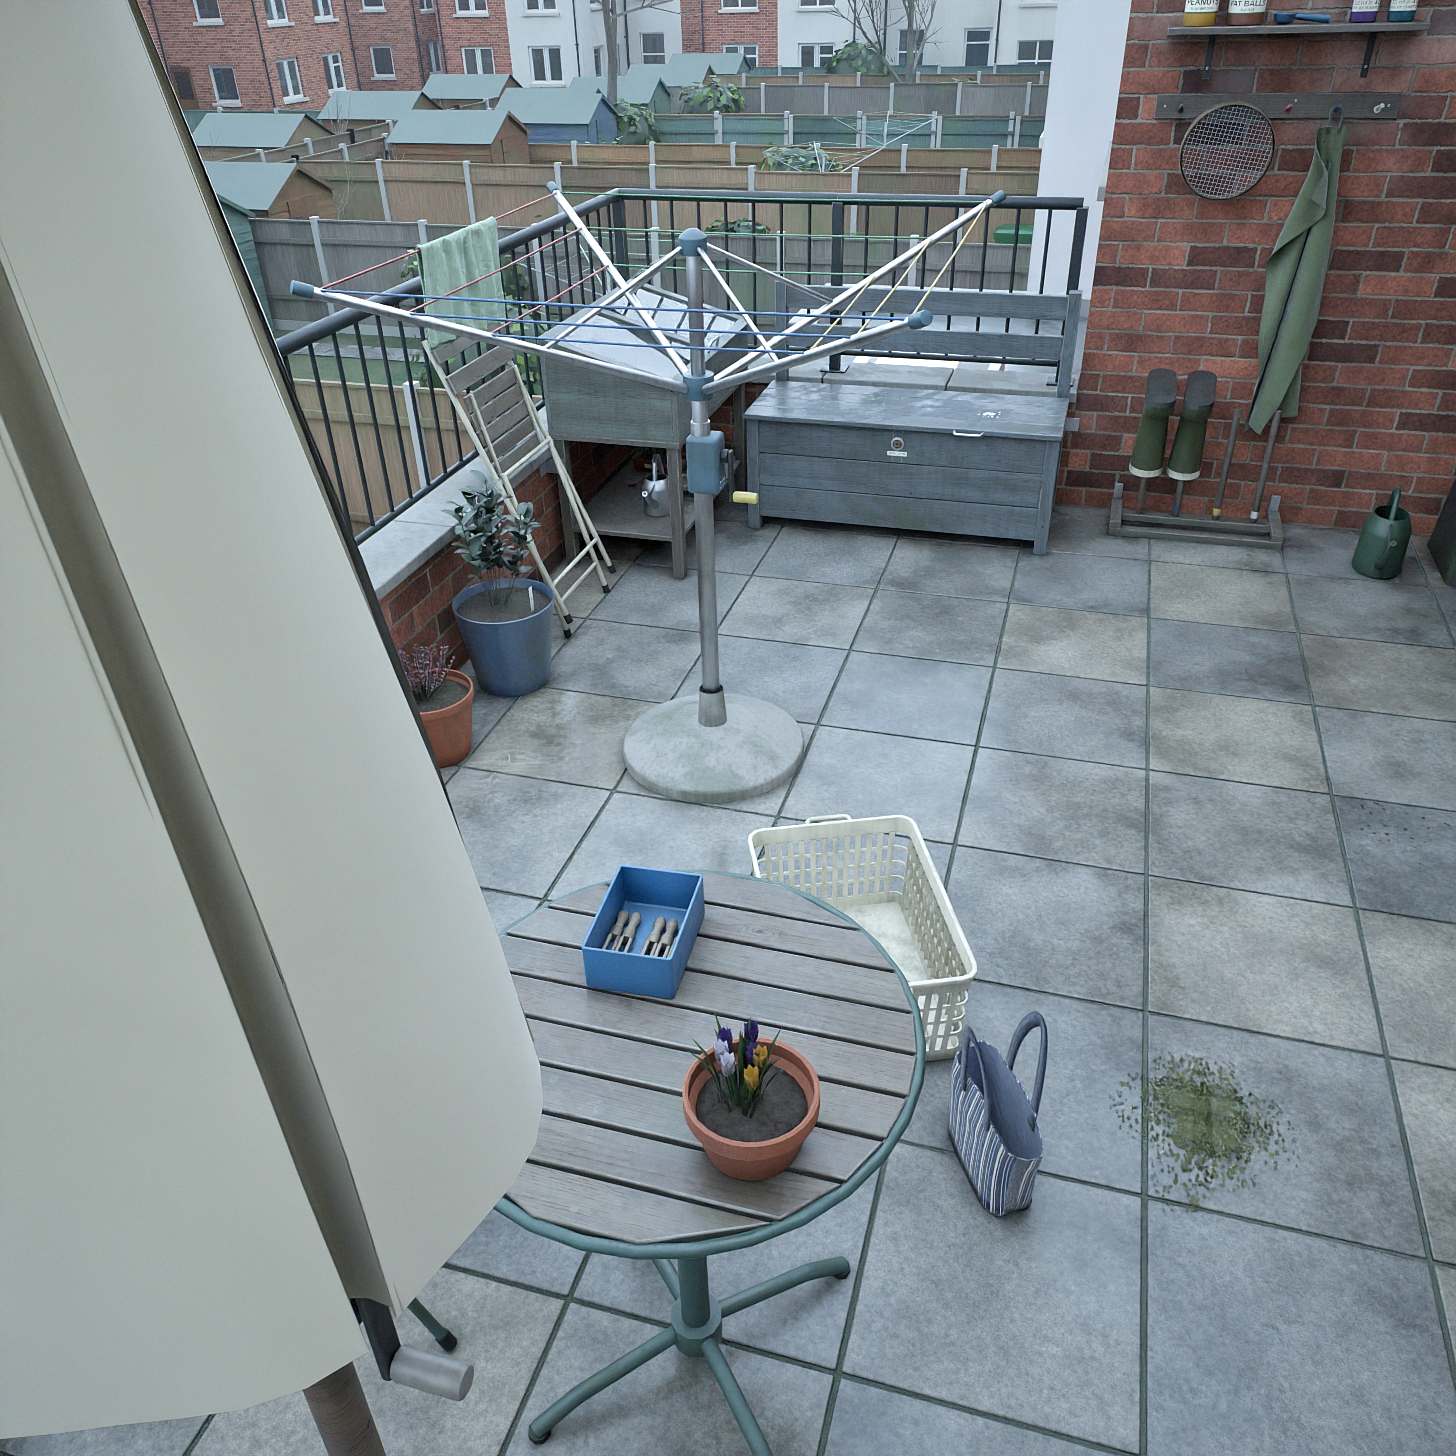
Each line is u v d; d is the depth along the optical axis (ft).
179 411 1.515
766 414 14.114
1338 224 12.878
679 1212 4.134
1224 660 11.924
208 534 1.571
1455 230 12.611
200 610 1.572
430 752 2.223
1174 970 8.322
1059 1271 6.450
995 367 22.450
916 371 15.440
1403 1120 7.230
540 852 9.605
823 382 15.344
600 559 14.343
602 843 9.689
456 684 10.748
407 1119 2.071
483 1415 5.891
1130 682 11.613
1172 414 14.394
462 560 11.939
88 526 1.495
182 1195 1.822
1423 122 12.202
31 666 1.466
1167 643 12.245
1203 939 8.575
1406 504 14.185
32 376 1.407
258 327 1.764
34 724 1.491
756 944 5.258
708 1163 4.299
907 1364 6.046
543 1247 6.647
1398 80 12.079
